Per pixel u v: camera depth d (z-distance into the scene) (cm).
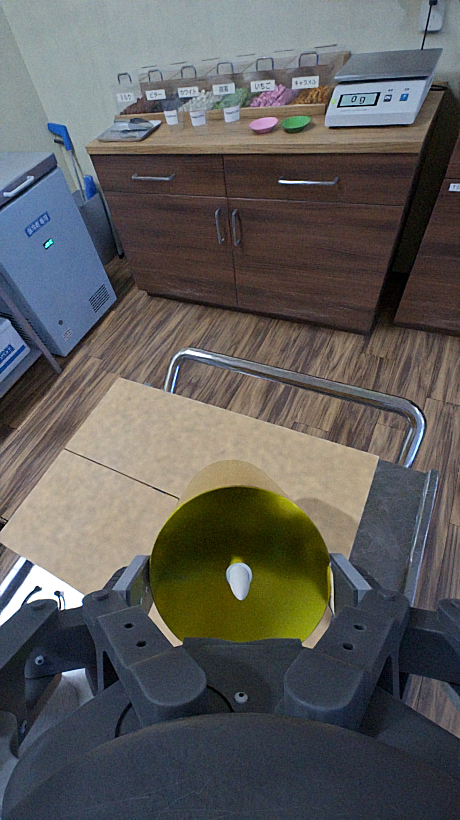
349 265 139.9
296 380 55.1
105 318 213.2
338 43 127.2
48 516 34.7
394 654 8.8
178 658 7.3
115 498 34.5
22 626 10.1
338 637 8.2
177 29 144.5
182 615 14.7
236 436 36.0
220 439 36.1
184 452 36.0
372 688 7.1
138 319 207.0
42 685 10.4
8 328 165.1
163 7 140.7
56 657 10.8
